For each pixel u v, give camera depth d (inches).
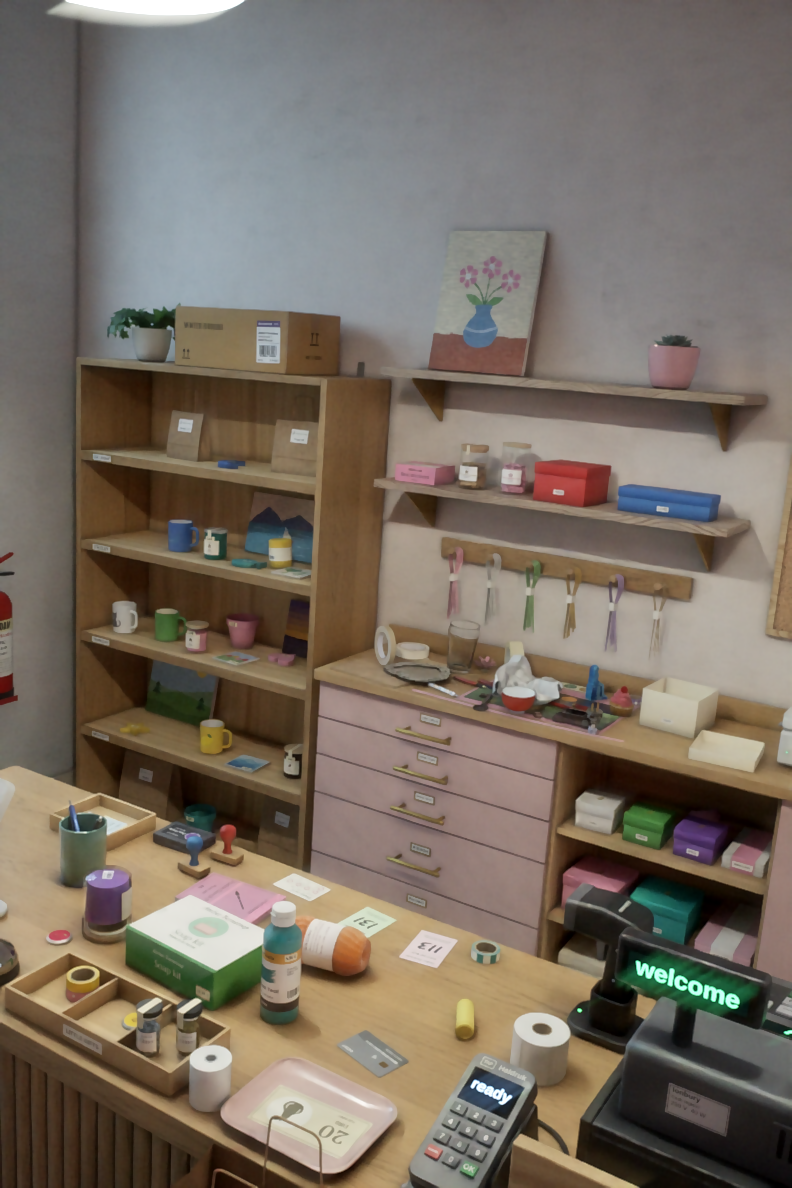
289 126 135.13
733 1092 44.30
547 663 127.21
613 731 110.90
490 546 128.67
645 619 120.76
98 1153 57.17
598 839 111.85
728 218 109.62
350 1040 57.79
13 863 74.31
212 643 147.22
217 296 145.10
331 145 132.41
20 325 151.15
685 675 119.34
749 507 112.96
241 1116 51.24
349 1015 60.00
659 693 111.58
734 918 114.03
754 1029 48.14
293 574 131.69
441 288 125.51
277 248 138.87
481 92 121.29
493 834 116.95
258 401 143.02
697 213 111.13
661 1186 45.34
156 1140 54.41
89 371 142.44
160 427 152.72
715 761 103.46
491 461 127.68
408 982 63.48
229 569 133.56
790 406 109.30
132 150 148.92
